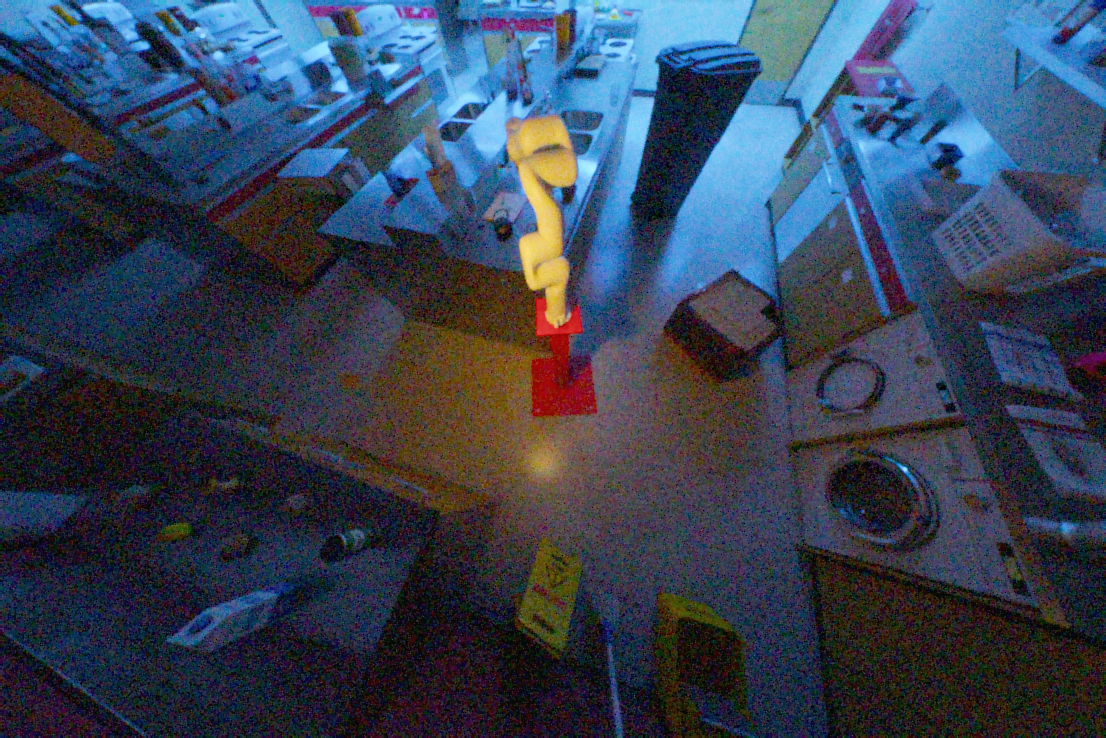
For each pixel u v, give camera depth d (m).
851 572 1.197
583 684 1.179
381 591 0.752
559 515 1.605
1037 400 0.919
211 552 0.815
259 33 3.703
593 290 2.431
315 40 5.509
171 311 2.540
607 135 1.931
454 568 1.109
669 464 1.712
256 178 2.019
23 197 2.564
